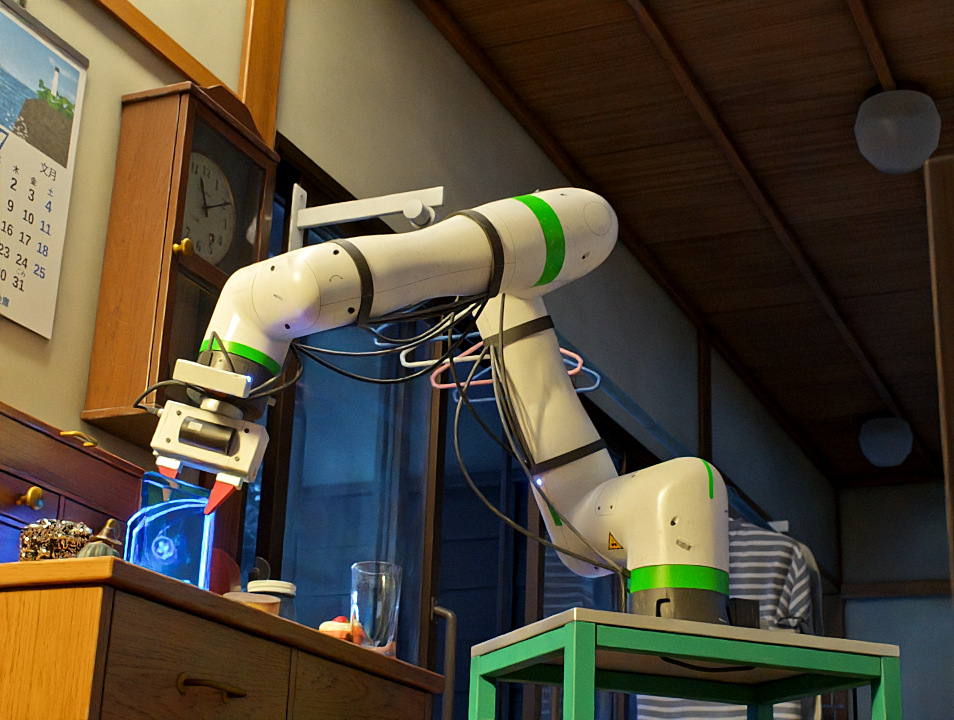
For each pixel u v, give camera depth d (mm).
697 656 1965
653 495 2159
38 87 2466
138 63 2728
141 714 1733
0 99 2381
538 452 2317
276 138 3096
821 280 5387
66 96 2527
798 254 5107
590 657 1910
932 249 716
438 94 3868
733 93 4230
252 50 3049
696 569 2114
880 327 5764
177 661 1804
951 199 720
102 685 1679
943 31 3902
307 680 2058
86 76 2590
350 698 2154
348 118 3420
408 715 2303
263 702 1957
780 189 4754
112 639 1702
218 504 1976
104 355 2507
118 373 2484
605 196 4840
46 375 2417
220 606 1865
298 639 2017
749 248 5158
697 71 4127
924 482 7473
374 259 1972
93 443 2007
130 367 2478
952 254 711
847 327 5713
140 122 2640
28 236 2405
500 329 2251
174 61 2806
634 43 4010
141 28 2724
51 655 1694
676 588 2104
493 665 2132
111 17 2670
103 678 1682
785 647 2014
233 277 2053
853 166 4591
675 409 5383
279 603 2258
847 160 4558
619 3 3846
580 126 4435
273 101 3101
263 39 3092
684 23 3914
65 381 2456
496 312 2327
